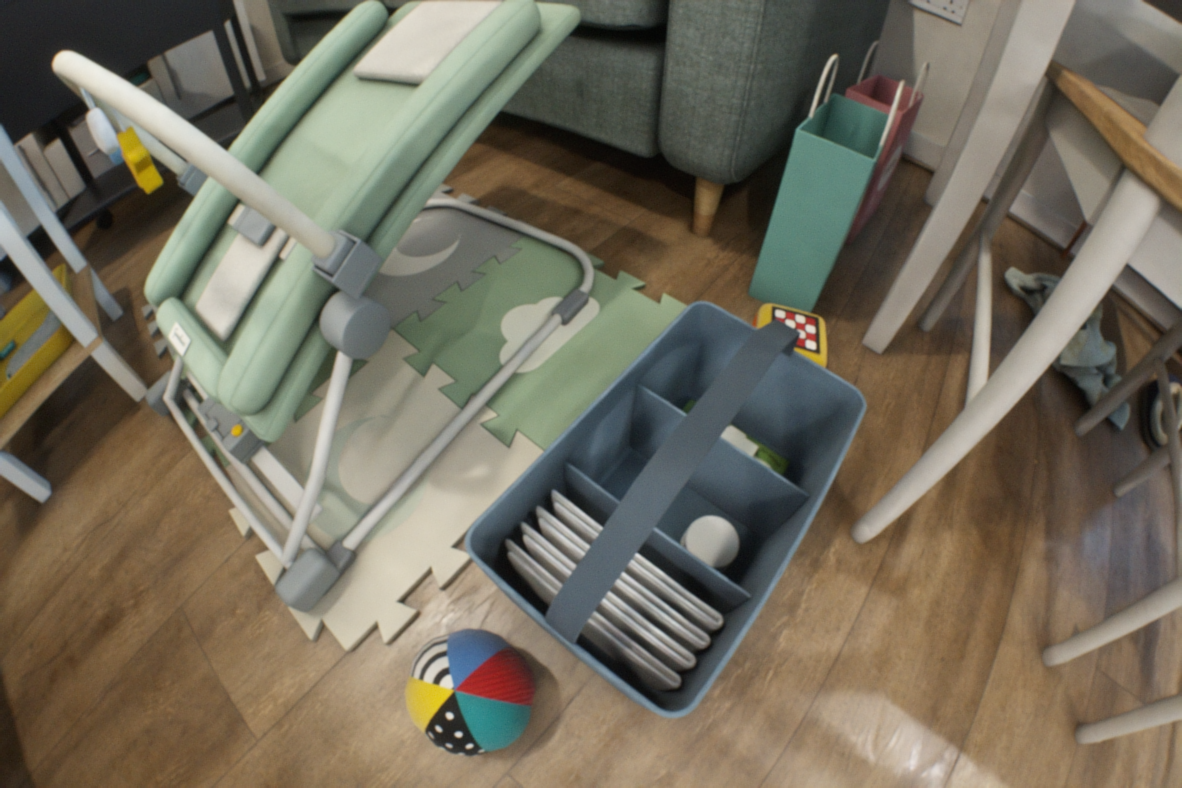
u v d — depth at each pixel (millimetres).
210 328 406
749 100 522
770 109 553
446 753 348
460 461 517
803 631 417
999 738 320
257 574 433
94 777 249
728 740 358
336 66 463
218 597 412
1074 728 302
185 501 476
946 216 446
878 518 430
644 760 350
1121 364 646
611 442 480
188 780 285
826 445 465
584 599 262
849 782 323
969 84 824
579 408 561
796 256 599
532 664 402
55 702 284
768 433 528
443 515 478
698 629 328
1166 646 323
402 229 392
